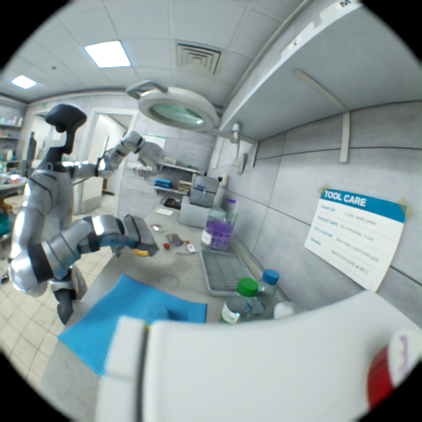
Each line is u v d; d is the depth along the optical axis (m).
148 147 0.460
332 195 0.268
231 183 1.050
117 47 0.794
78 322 0.155
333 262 0.232
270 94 0.300
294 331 0.055
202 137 2.383
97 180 2.781
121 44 0.760
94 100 1.794
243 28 0.611
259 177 0.656
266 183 0.587
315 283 0.268
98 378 0.079
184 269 0.470
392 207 0.129
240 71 1.261
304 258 0.324
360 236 0.186
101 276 0.305
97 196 2.940
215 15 0.498
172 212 1.078
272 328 0.057
